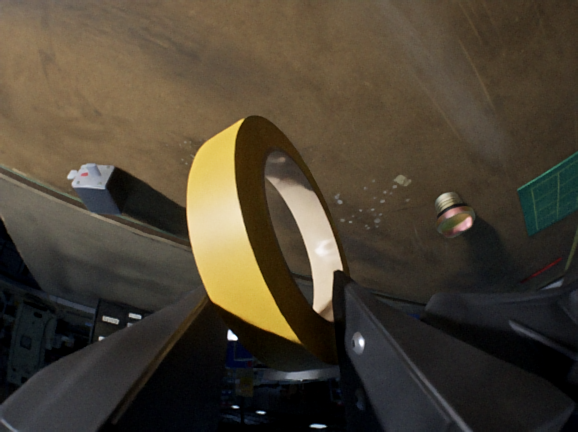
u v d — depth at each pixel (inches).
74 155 8.32
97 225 12.59
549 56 5.50
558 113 7.38
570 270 3.62
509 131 8.46
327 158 9.71
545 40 5.07
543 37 5.01
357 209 12.56
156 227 13.03
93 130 7.56
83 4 4.09
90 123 7.29
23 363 45.19
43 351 53.97
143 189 10.45
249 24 5.57
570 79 5.96
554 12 4.16
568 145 8.78
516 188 11.64
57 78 5.60
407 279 22.00
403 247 16.42
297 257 16.62
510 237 16.83
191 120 7.88
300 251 15.94
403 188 11.37
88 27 4.68
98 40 5.09
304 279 20.66
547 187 11.44
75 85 6.00
